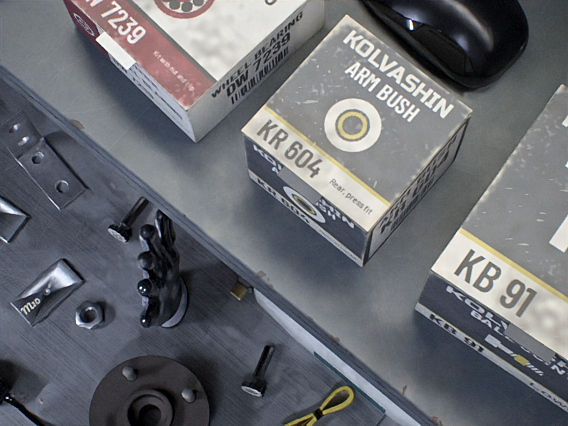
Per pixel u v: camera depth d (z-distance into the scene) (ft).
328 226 2.146
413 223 2.250
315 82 2.041
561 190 1.916
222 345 4.920
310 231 2.252
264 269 2.237
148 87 2.240
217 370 4.896
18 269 5.020
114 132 2.309
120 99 2.325
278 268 2.237
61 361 4.923
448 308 2.041
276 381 4.879
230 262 2.322
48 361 4.925
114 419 4.678
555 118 1.945
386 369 2.187
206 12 2.166
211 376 4.891
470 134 2.288
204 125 2.254
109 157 2.318
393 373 2.185
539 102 2.299
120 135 2.308
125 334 4.942
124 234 4.962
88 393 4.889
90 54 2.349
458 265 1.892
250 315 4.946
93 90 2.331
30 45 2.357
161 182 2.283
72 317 4.965
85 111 2.321
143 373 4.717
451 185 2.265
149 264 4.186
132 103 2.322
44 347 4.939
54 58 2.349
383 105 2.028
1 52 2.355
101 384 4.712
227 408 4.859
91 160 5.124
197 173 2.285
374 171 2.001
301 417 4.842
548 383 2.058
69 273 4.989
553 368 1.947
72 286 4.976
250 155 2.123
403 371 2.185
